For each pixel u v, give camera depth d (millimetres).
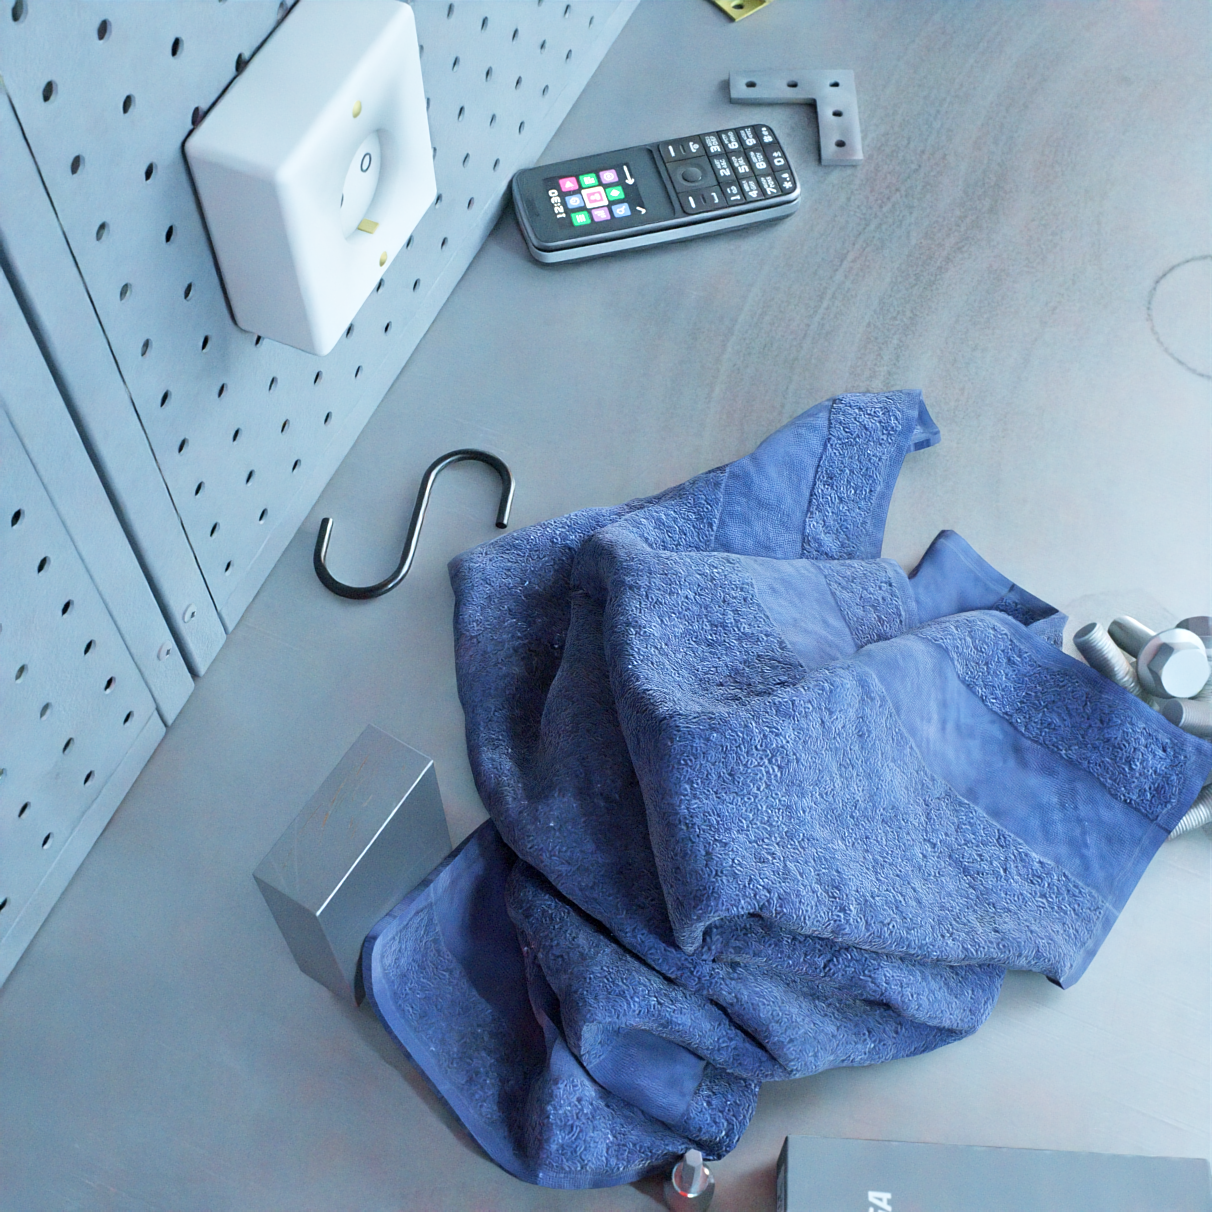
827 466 659
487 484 682
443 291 723
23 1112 550
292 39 510
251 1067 558
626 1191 537
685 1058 542
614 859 553
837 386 708
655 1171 535
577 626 614
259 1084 555
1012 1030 564
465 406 703
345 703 630
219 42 490
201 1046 562
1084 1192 503
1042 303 732
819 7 833
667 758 533
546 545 648
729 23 827
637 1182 539
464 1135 546
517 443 693
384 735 522
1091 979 574
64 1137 546
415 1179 539
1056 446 692
